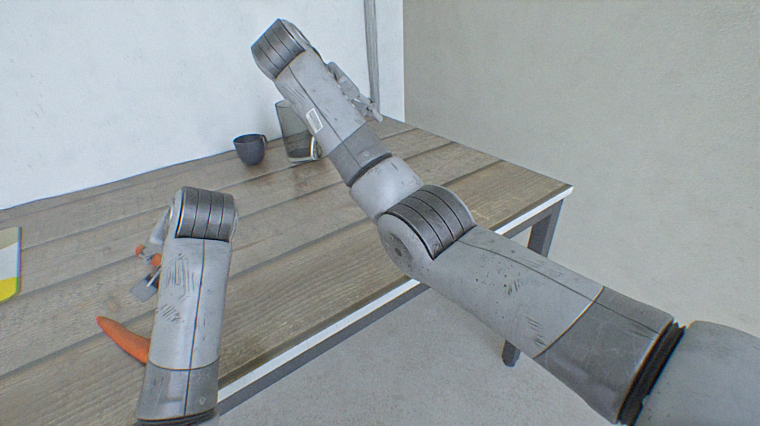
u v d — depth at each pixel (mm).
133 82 968
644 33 769
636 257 953
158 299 351
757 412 172
